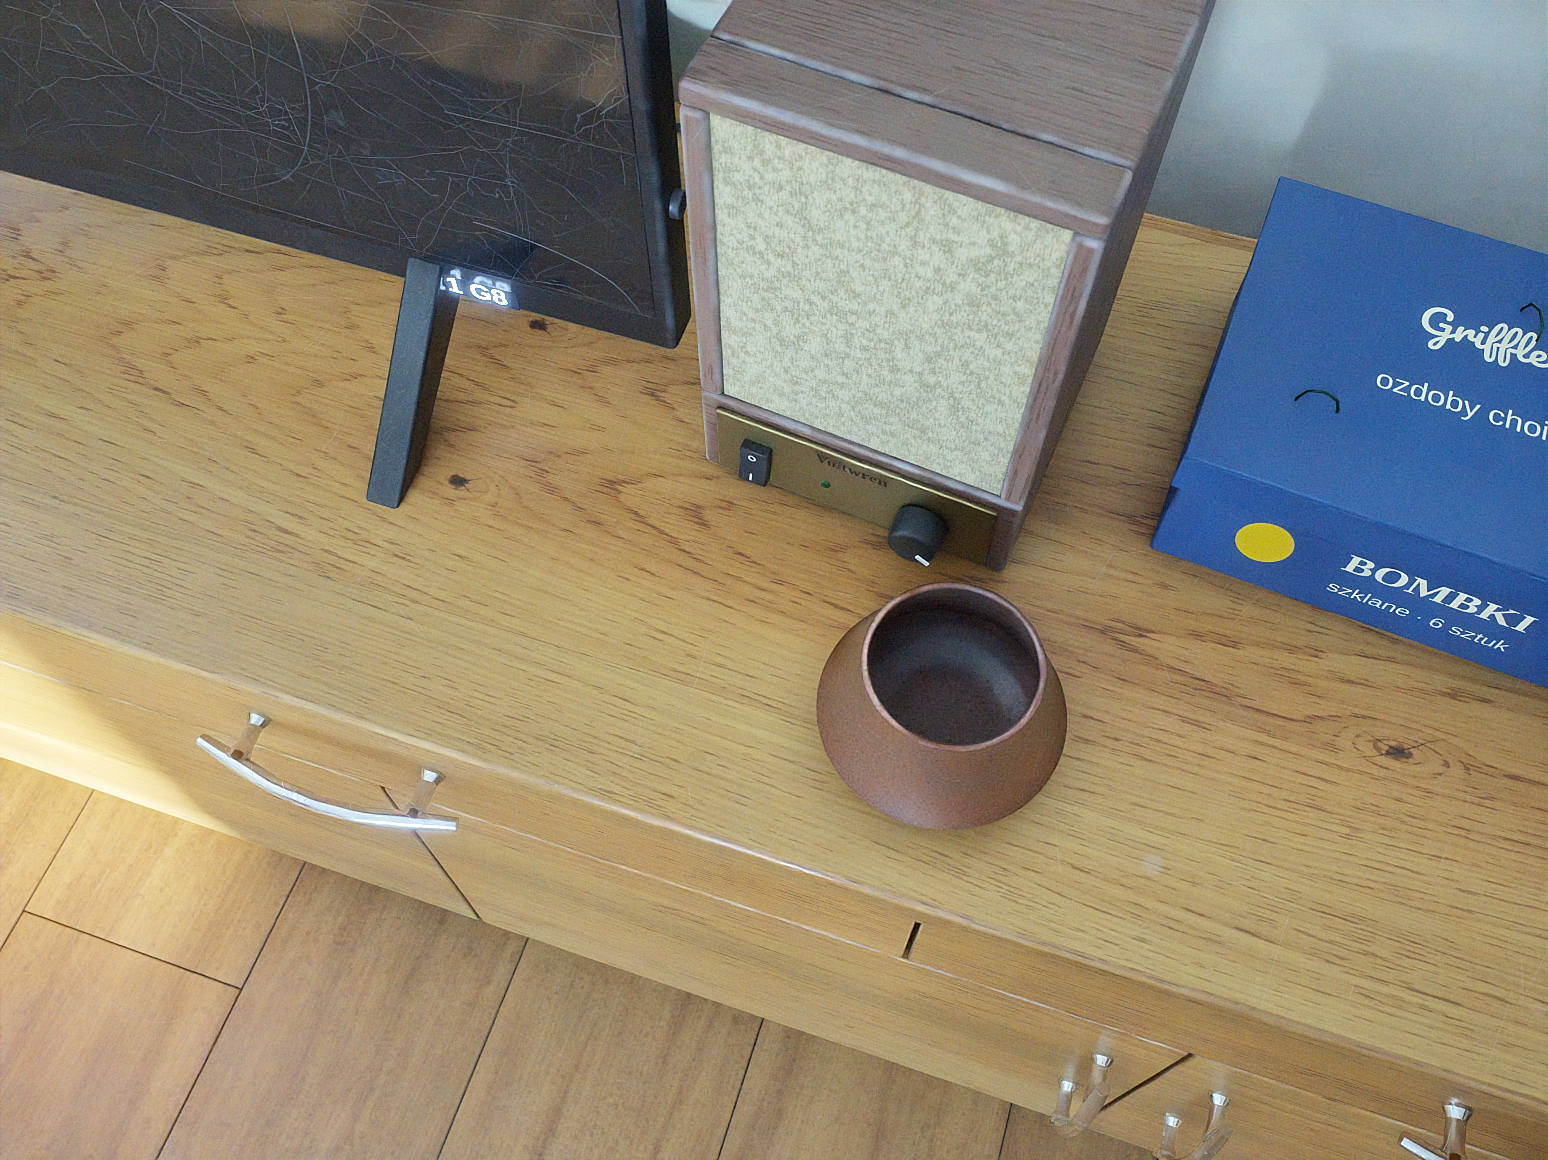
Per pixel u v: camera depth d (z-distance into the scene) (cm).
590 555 63.5
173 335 69.6
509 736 59.3
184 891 108.7
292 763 76.3
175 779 91.3
